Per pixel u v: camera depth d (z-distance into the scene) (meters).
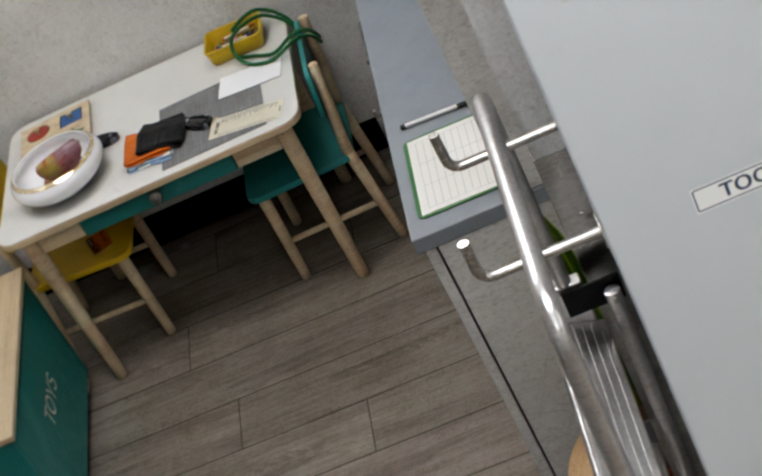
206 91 4.107
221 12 4.287
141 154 3.964
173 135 3.971
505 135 1.922
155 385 4.195
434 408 3.712
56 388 4.026
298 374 3.997
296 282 4.278
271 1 4.286
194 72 4.212
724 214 1.494
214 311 4.329
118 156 4.049
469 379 3.737
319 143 4.164
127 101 4.245
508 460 3.498
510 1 1.345
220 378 4.107
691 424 1.638
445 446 3.607
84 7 4.230
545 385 2.864
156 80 4.265
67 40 4.278
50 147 4.111
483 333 2.782
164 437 4.022
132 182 3.927
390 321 4.005
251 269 4.402
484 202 2.648
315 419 3.848
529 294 2.746
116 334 4.432
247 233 4.537
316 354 4.025
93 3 4.227
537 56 1.378
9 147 4.439
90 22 4.257
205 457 3.905
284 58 4.075
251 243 4.493
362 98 4.485
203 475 3.859
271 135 3.855
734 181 1.474
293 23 4.217
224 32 4.246
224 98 4.043
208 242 4.583
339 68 4.424
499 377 2.844
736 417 1.640
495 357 2.852
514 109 1.935
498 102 2.527
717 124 1.437
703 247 1.513
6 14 4.213
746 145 1.453
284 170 4.137
